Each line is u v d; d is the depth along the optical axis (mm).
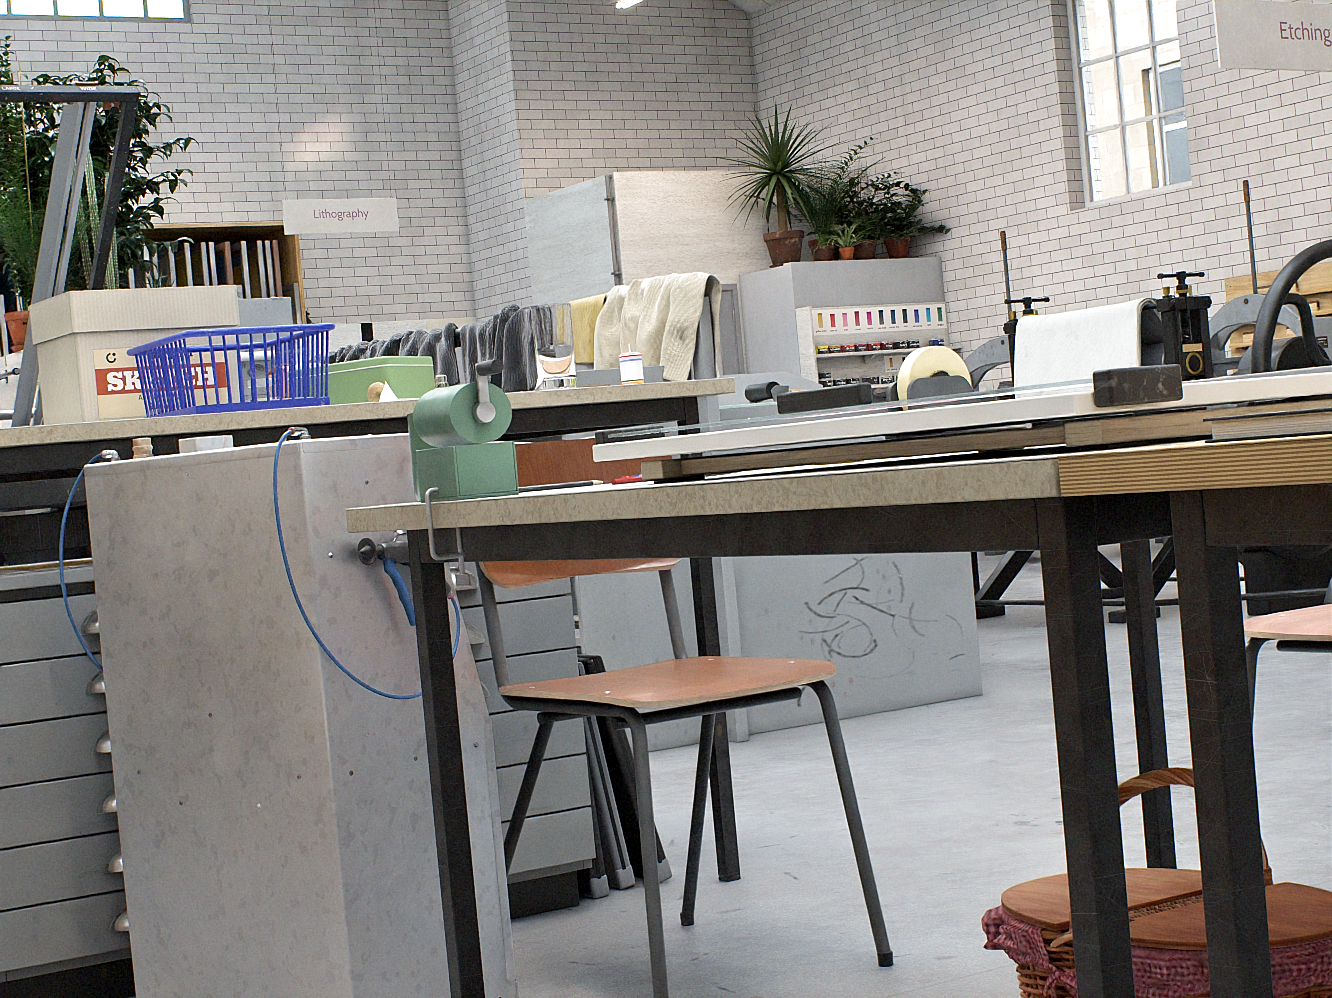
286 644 2870
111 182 5580
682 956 3382
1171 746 5074
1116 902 1555
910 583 6299
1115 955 1554
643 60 19616
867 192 18933
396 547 2916
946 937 3345
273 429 3521
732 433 1891
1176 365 1545
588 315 6330
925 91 18162
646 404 3886
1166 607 8807
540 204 18692
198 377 4060
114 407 3970
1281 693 5828
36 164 13206
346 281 19250
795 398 1848
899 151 18526
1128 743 5185
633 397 3814
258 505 2884
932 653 6333
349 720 2867
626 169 19489
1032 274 17243
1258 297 13202
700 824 3517
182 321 4042
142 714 3060
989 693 6447
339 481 2879
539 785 3751
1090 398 1528
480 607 3704
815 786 4973
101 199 13251
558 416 3793
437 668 2458
